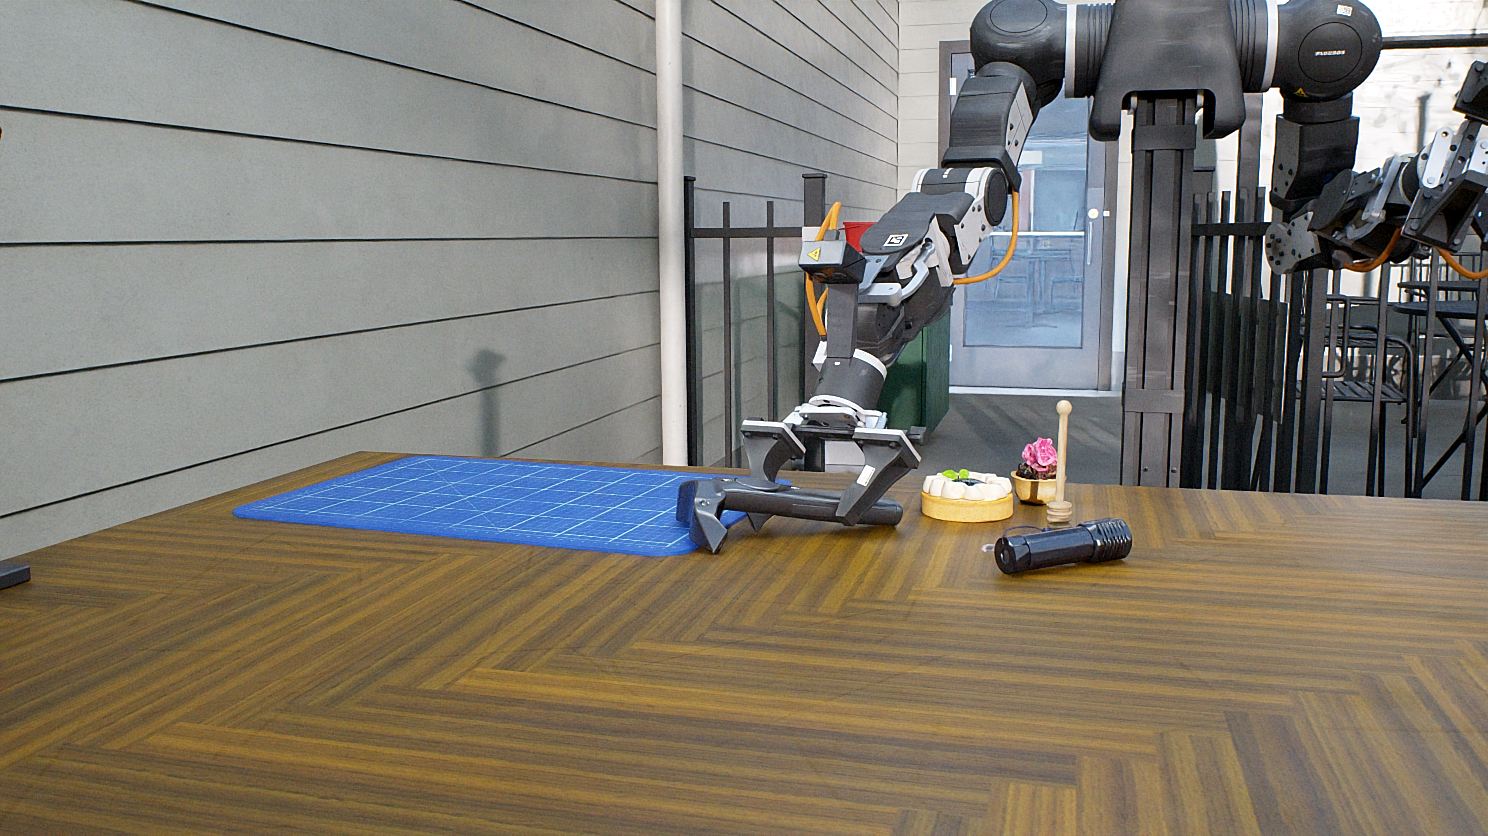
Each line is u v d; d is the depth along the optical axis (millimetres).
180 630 752
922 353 5019
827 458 4955
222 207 1594
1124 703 626
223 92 1588
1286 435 2272
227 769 554
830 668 681
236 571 887
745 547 948
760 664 688
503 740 586
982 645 717
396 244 2019
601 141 2872
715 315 3835
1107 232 7355
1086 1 7204
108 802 520
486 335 2340
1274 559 900
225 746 579
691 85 3517
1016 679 662
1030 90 1254
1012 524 1016
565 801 522
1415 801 513
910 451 979
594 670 680
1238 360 2600
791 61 4749
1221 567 880
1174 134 1249
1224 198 2664
